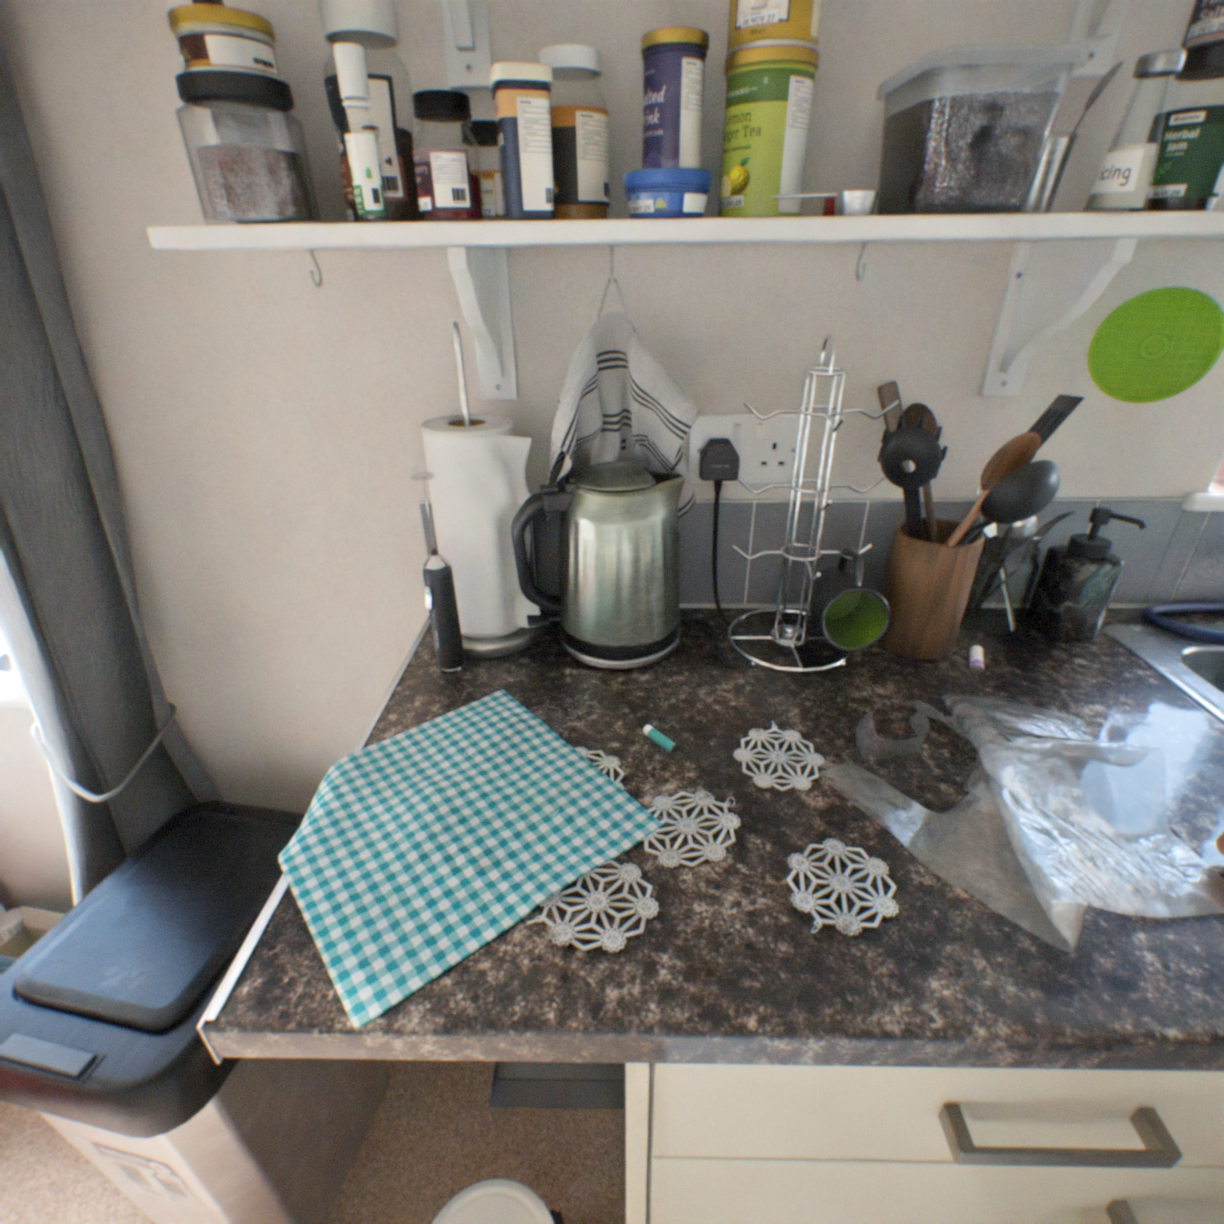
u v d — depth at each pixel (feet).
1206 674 2.840
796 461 2.526
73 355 2.543
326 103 2.286
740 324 2.602
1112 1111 1.681
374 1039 1.467
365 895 1.749
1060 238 2.017
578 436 2.551
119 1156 2.702
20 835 4.075
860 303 2.558
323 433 2.839
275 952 1.614
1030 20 2.149
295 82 2.259
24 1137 3.849
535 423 2.802
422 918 1.686
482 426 2.469
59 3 2.170
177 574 3.180
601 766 2.179
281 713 3.578
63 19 2.189
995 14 2.143
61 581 2.621
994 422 2.767
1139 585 3.089
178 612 3.283
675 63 1.980
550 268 2.519
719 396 2.735
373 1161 3.732
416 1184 3.637
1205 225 1.860
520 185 1.875
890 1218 2.005
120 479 2.955
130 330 2.652
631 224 1.883
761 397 2.734
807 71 1.990
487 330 2.354
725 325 2.604
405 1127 3.877
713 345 2.641
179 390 2.762
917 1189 1.909
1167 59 1.738
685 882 1.783
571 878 1.772
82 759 3.091
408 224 1.894
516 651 2.813
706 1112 1.721
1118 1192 1.895
